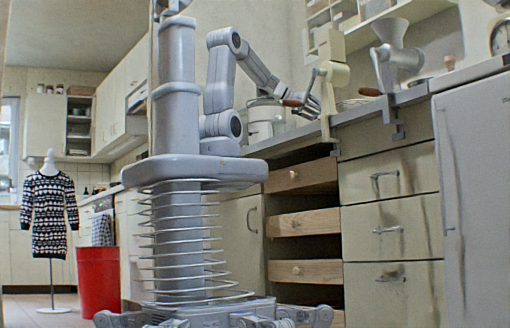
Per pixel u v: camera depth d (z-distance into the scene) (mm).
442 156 1383
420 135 1549
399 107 1594
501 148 1220
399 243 1605
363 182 1758
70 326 3029
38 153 5629
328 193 2438
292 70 3111
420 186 1543
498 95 1229
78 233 4996
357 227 1774
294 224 2047
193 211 1615
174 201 1599
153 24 2910
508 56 1200
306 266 2022
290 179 2084
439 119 1395
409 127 1589
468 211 1301
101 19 4928
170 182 1555
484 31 1964
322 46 1895
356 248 1773
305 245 2367
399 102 1555
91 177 6217
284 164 2375
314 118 2202
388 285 1634
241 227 2440
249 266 2368
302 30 3032
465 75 1320
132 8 4758
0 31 2329
